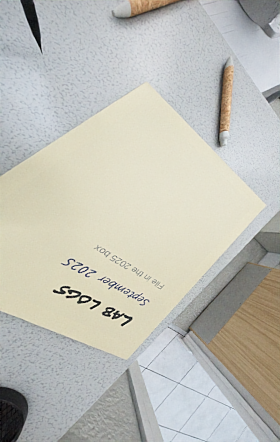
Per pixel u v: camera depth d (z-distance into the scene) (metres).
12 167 0.121
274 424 0.672
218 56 0.174
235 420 1.464
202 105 0.170
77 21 0.131
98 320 0.138
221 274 1.340
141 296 0.149
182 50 0.161
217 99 0.176
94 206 0.133
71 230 0.128
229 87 0.168
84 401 0.146
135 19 0.145
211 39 0.170
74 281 0.131
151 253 0.151
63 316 0.130
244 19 0.283
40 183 0.120
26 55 0.121
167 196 0.153
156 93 0.146
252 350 0.885
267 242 1.373
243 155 0.191
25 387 0.130
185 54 0.162
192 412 1.309
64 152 0.125
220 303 1.247
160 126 0.148
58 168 0.124
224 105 0.170
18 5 0.118
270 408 0.685
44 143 0.127
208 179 0.167
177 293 0.162
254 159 0.196
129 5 0.134
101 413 0.252
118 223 0.140
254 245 1.443
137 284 0.148
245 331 0.983
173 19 0.156
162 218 0.153
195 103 0.168
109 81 0.140
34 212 0.120
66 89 0.130
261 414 0.715
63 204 0.126
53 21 0.126
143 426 0.267
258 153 0.198
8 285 0.117
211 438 1.384
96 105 0.138
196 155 0.161
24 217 0.118
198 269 0.168
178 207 0.157
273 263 1.367
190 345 1.168
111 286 0.140
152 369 1.179
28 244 0.120
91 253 0.134
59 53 0.128
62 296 0.128
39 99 0.125
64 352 0.139
